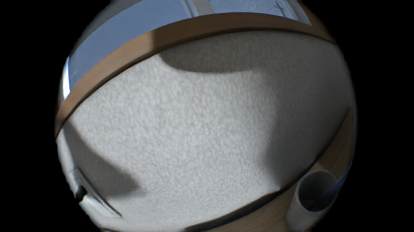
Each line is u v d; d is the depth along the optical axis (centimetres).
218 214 16.3
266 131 13.4
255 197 17.0
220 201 15.2
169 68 9.5
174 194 13.1
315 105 14.9
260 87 11.7
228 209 16.3
